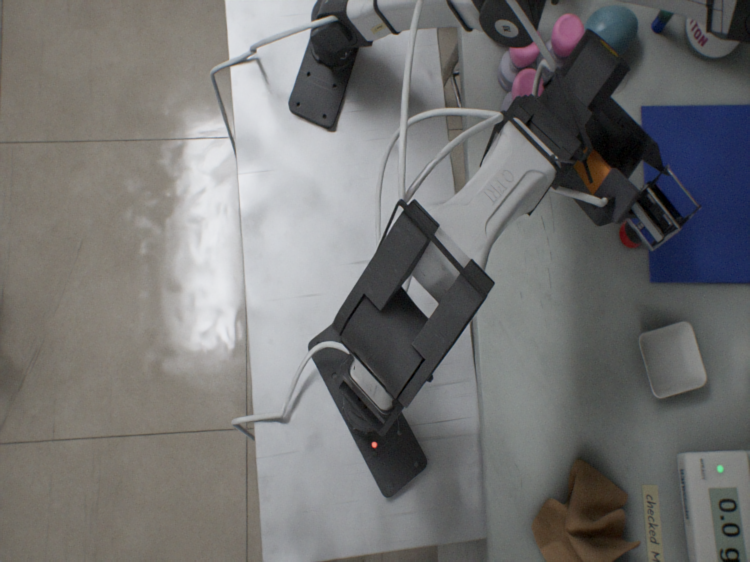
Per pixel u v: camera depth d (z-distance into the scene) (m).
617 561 1.016
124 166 2.033
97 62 2.080
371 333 0.692
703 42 1.106
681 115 1.116
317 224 1.128
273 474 1.067
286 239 1.123
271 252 1.119
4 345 1.949
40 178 2.023
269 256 1.118
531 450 1.037
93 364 1.945
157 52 2.088
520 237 1.086
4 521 1.880
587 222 1.092
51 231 2.000
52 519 1.882
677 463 1.038
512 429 1.041
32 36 2.087
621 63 0.849
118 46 2.088
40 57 2.078
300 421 1.079
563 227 1.090
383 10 0.988
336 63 1.149
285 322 1.103
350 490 1.065
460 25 0.946
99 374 1.941
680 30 1.142
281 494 1.062
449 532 1.059
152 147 2.043
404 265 0.672
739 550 0.973
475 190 0.724
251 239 1.122
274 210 1.130
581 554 0.968
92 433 1.917
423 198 1.138
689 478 1.000
